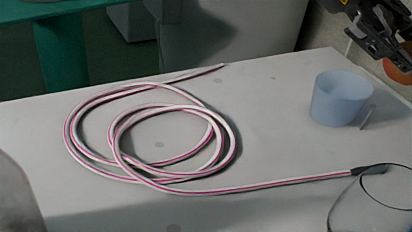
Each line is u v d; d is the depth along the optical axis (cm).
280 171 52.5
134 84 61.5
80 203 47.0
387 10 57.7
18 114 56.8
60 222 45.0
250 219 47.0
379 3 56.9
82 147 52.3
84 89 61.6
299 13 153.6
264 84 65.3
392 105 63.7
